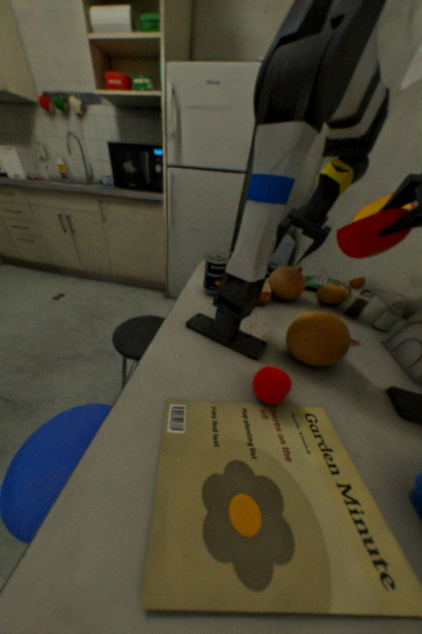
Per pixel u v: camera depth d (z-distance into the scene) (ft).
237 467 0.815
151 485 0.760
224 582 0.577
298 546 0.648
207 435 0.909
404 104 2.632
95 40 4.258
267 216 0.939
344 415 1.057
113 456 0.828
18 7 4.756
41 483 1.464
